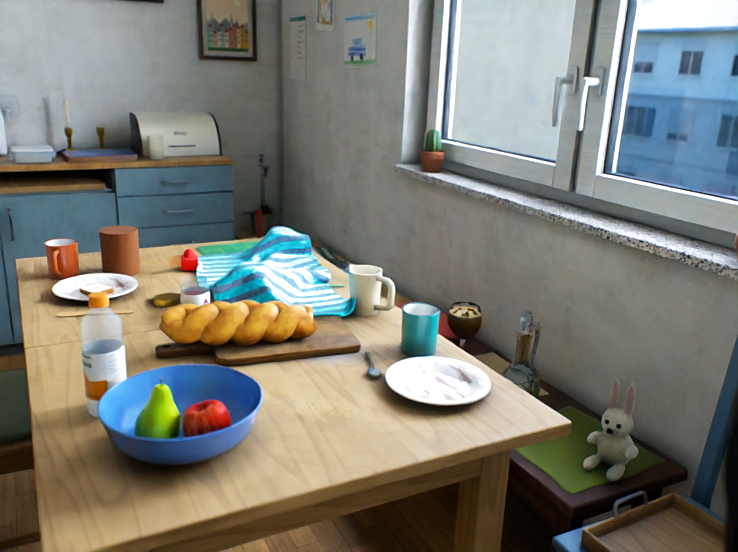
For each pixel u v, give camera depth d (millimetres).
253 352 1414
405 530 2073
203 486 1006
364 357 1451
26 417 1712
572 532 1396
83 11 3252
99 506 957
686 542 1375
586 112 1951
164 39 3442
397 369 1357
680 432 1664
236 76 3651
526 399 1298
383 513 2145
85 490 990
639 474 1601
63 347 1452
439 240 2518
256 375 1354
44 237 3019
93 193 3059
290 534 2038
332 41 3138
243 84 3679
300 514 1097
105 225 3119
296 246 2072
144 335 1525
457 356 1473
